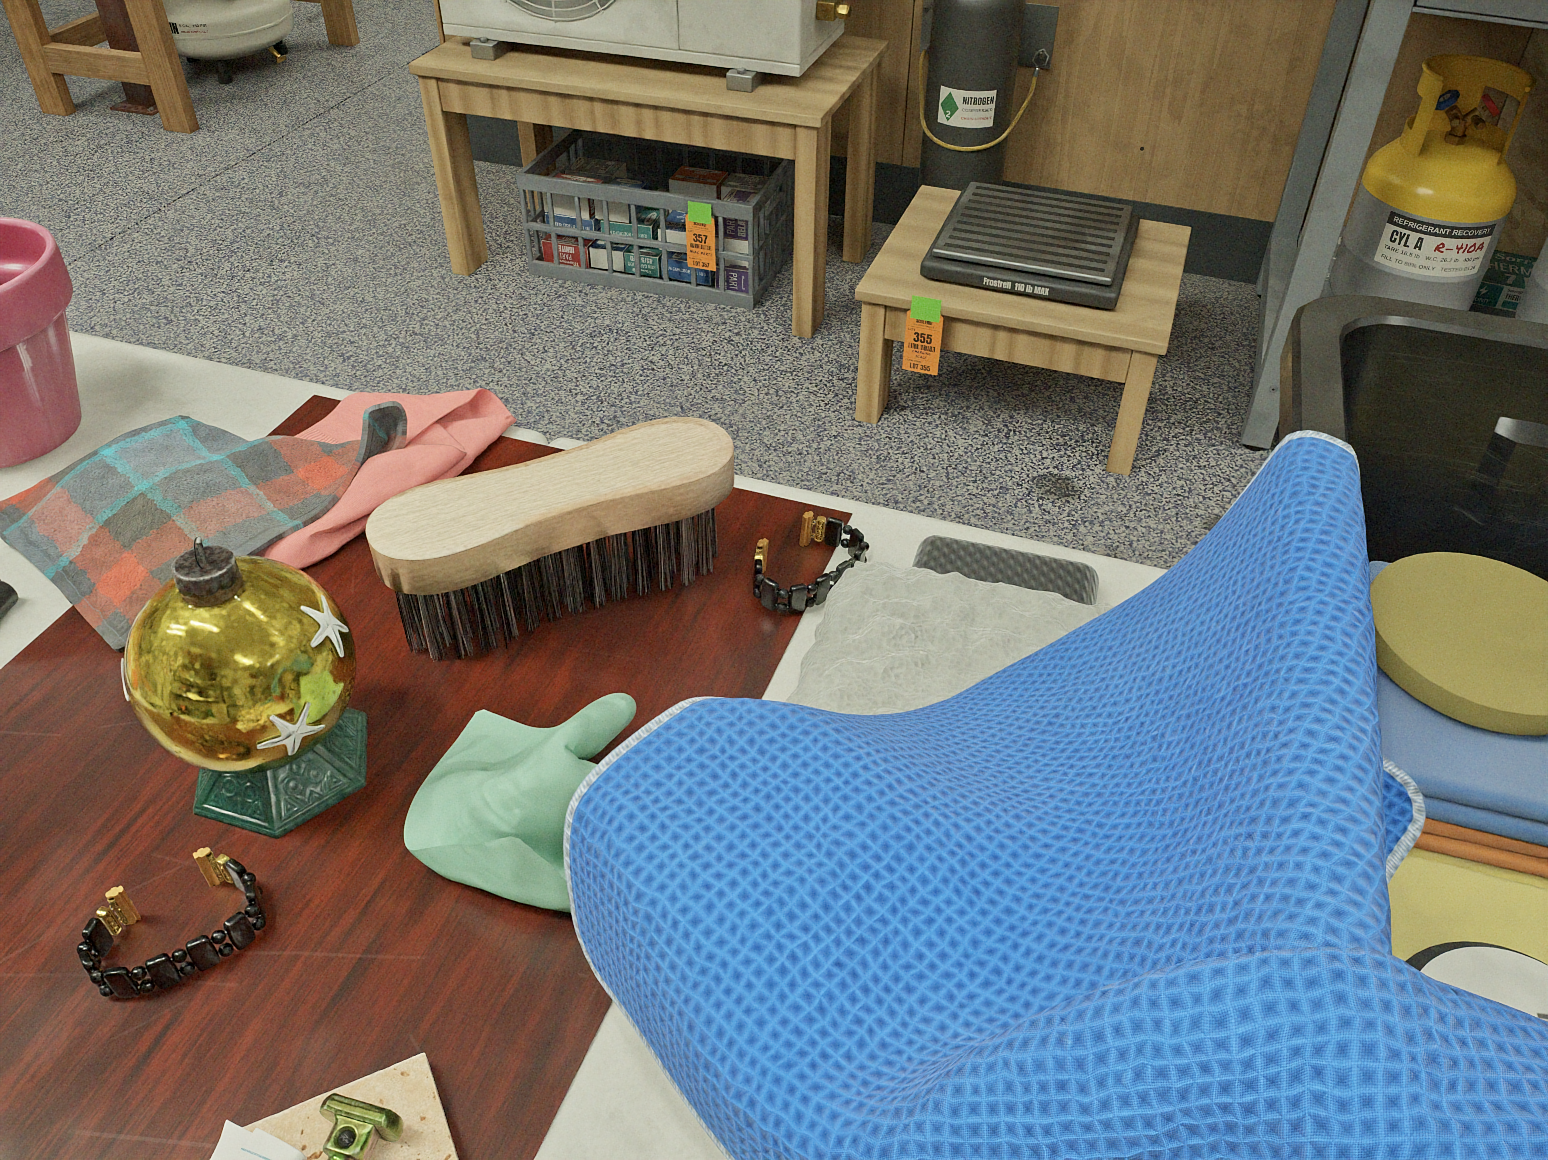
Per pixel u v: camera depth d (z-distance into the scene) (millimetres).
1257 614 404
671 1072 389
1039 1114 299
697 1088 370
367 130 3146
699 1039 364
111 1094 467
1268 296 2196
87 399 843
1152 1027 288
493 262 2582
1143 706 445
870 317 1992
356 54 3605
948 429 2115
